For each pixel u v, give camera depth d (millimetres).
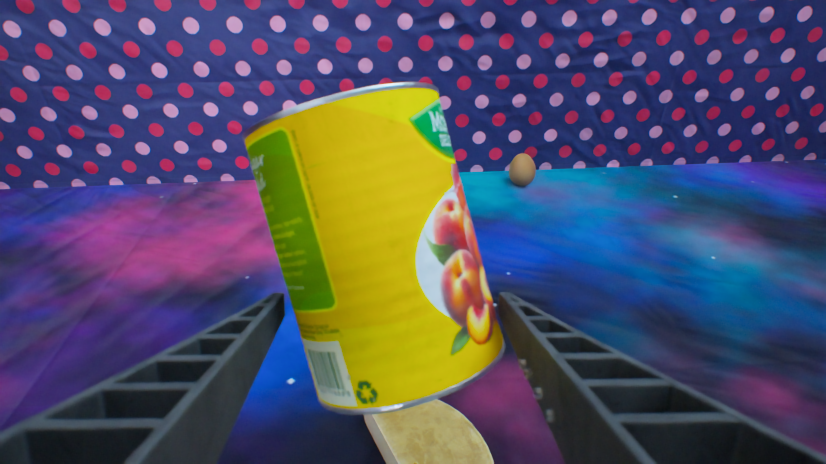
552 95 751
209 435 106
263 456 383
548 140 792
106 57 677
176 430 90
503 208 711
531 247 626
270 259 607
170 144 752
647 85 753
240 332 147
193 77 700
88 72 686
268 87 715
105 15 649
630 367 118
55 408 93
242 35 674
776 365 458
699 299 538
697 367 456
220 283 567
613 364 121
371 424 390
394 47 696
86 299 545
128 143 747
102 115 721
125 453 88
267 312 155
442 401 426
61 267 596
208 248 629
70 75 687
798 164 831
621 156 817
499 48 707
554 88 745
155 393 102
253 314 159
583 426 101
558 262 598
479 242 636
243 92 716
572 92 751
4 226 678
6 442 84
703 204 717
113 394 102
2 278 578
